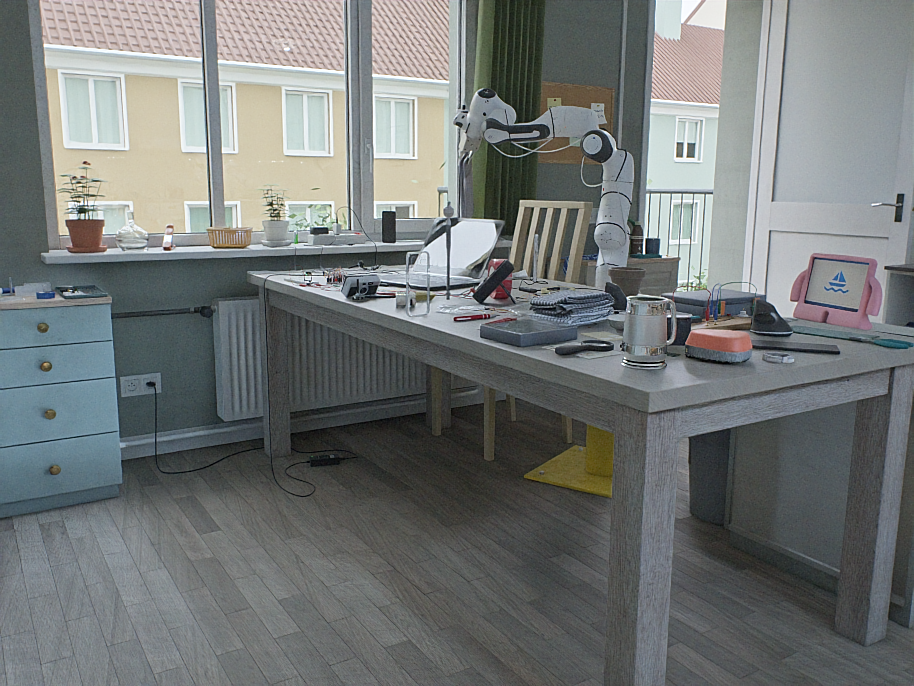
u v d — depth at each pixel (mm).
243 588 2224
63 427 2699
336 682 1806
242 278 3407
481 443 3502
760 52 4998
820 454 2211
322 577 2289
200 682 1803
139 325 3218
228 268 3369
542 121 2940
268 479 3051
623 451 1498
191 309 3218
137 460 3251
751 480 2416
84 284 3088
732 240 5338
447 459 3292
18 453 2640
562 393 1656
